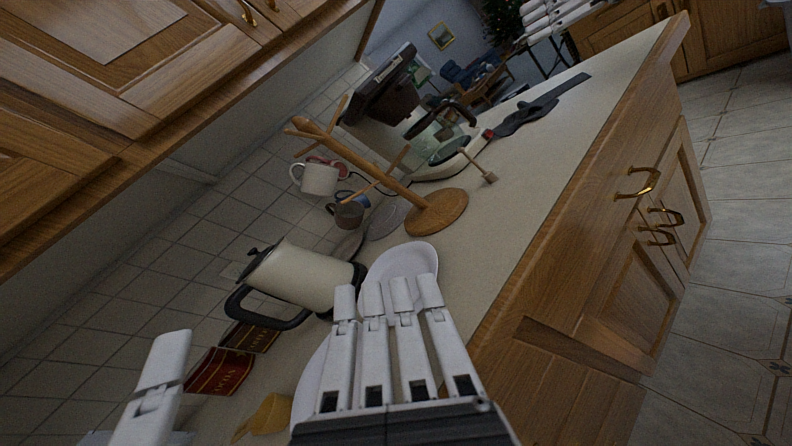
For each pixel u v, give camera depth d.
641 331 0.457
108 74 0.285
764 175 0.712
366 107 0.443
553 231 0.229
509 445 0.057
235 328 0.518
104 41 0.278
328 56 0.551
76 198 0.293
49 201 0.271
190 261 0.580
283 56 0.382
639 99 0.290
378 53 4.346
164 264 0.558
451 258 0.310
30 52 0.253
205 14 0.323
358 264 0.488
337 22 0.424
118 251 0.493
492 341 0.200
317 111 0.684
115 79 0.289
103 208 0.344
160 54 0.306
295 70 0.476
